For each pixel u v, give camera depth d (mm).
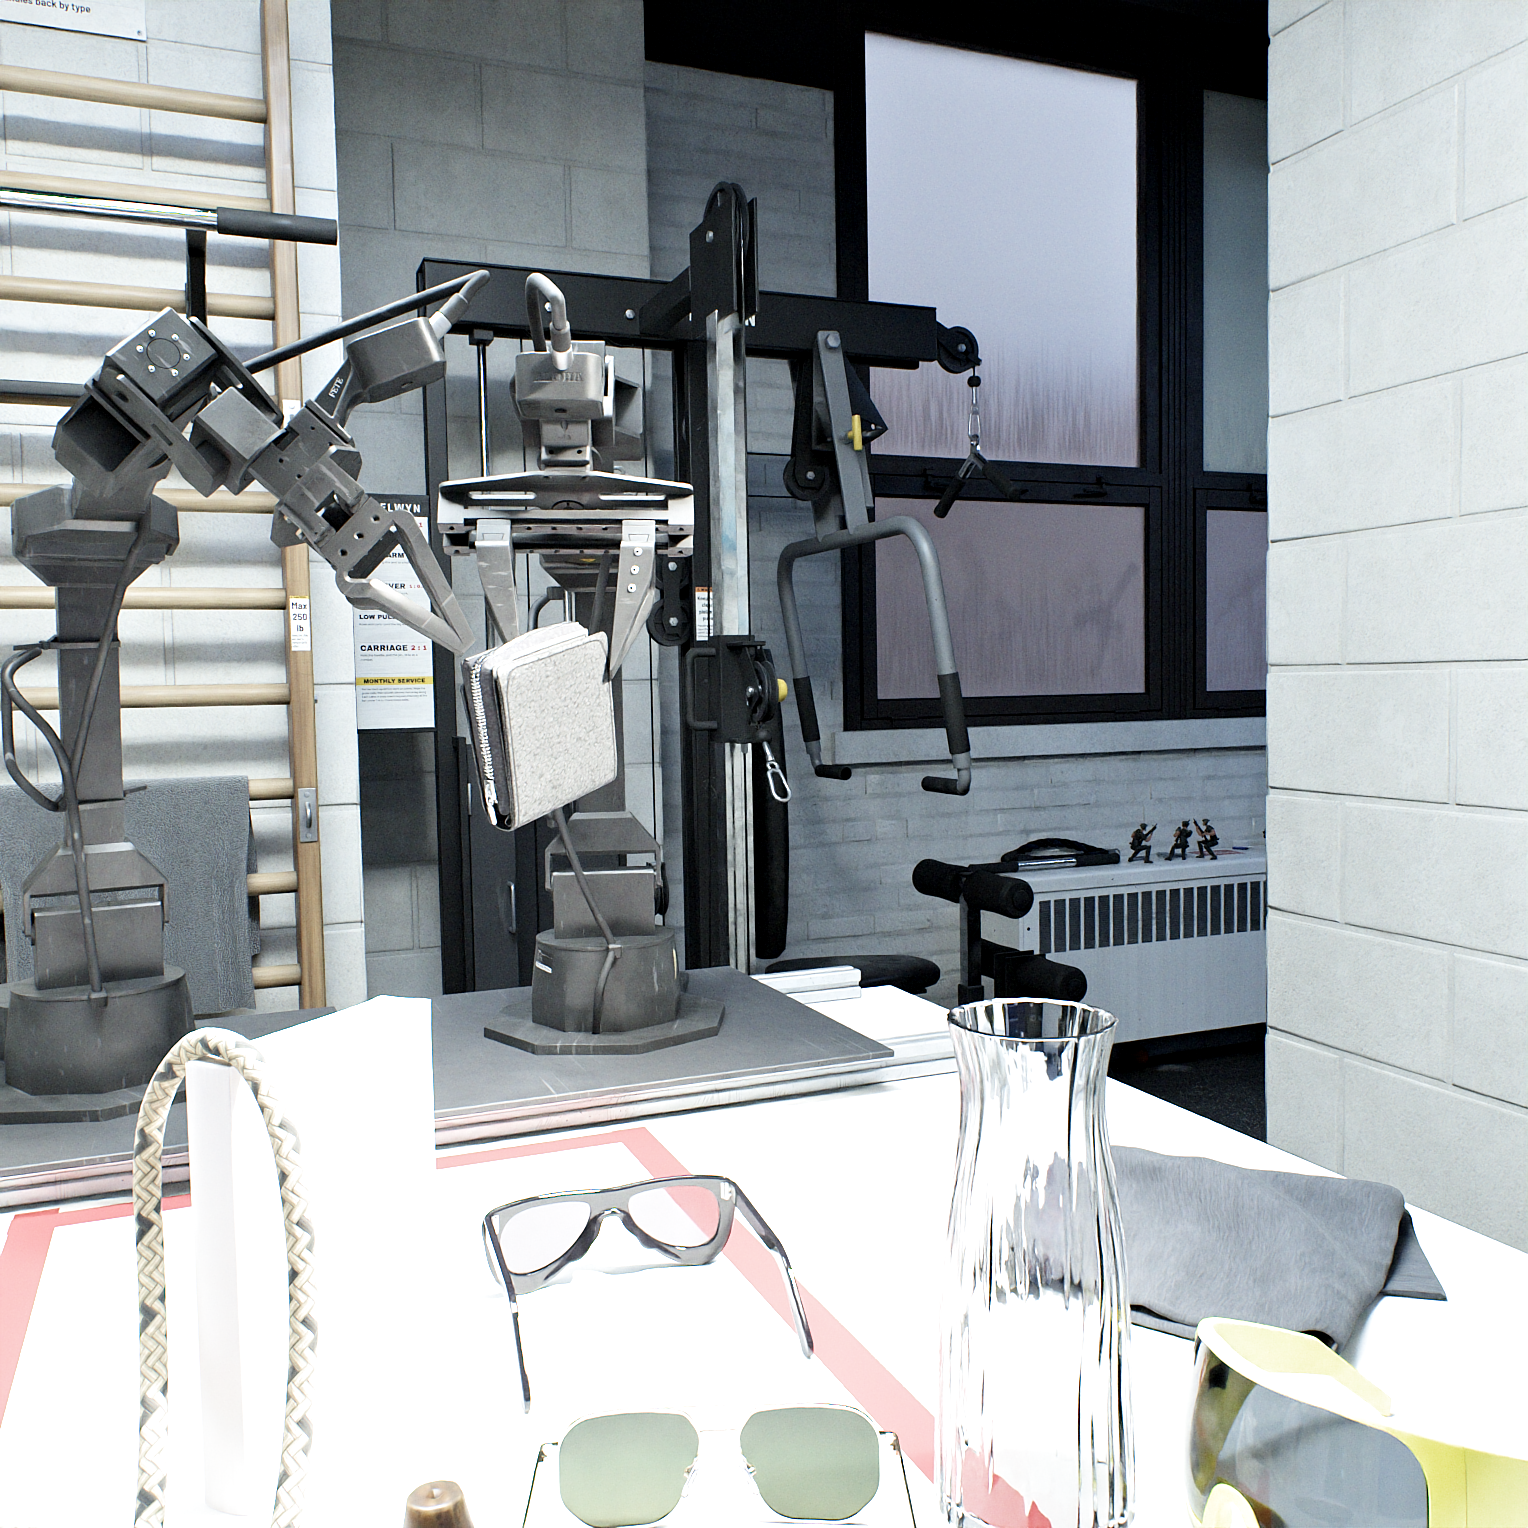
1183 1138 1010
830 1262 806
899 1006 1436
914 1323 728
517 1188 935
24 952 2009
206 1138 562
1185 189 4372
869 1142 1014
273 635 2269
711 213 2389
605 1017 1171
